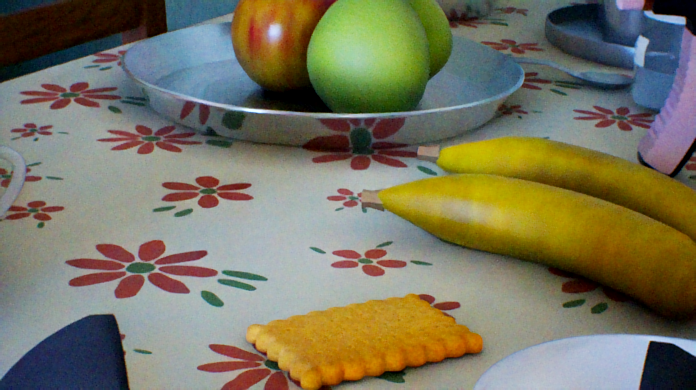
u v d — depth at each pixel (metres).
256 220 0.628
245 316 0.526
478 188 0.588
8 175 0.675
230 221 0.625
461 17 1.074
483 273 0.577
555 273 0.580
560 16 1.067
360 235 0.615
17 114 0.780
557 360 0.359
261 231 0.615
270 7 0.804
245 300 0.541
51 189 0.658
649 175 0.611
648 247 0.533
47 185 0.663
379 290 0.556
